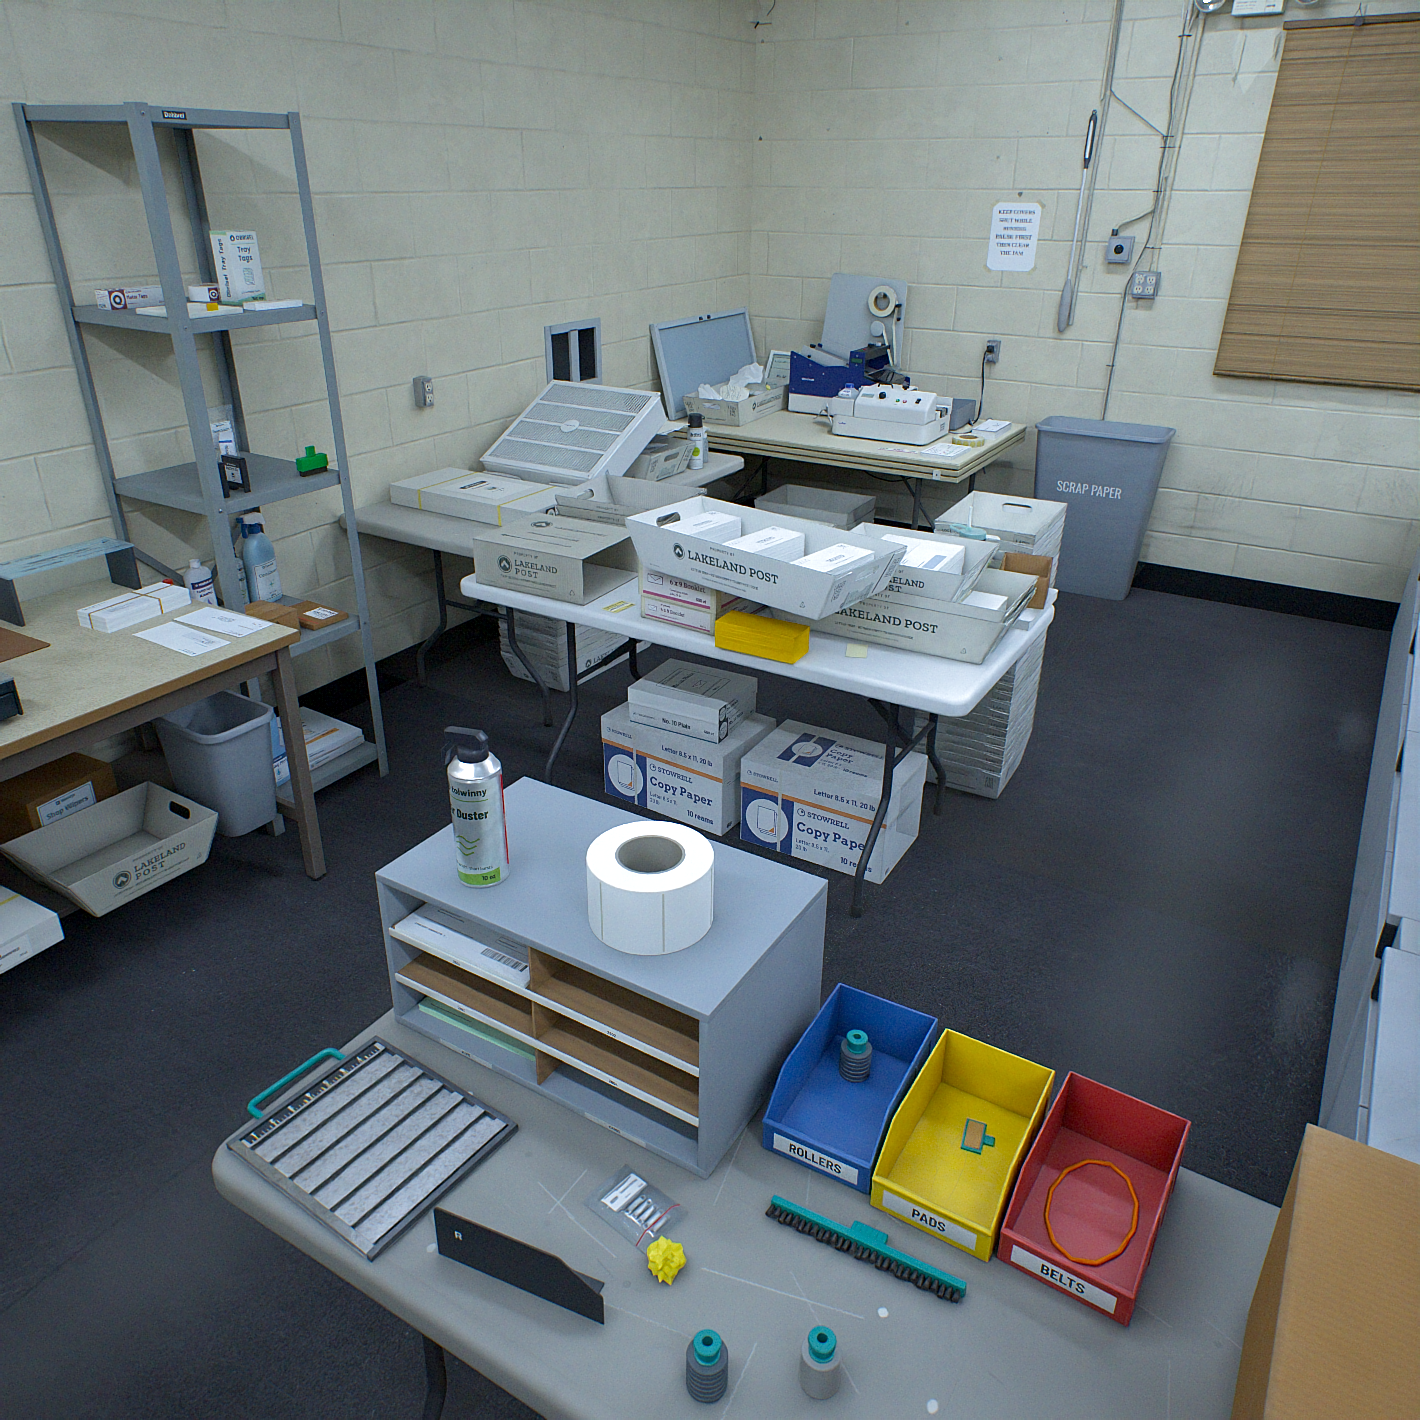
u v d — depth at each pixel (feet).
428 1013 4.964
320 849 10.023
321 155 11.298
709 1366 3.430
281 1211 4.096
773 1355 3.609
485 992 4.735
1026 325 16.841
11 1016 8.524
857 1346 3.639
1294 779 11.948
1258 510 16.103
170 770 9.518
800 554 9.012
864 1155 4.309
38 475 9.656
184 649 8.753
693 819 10.965
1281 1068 8.120
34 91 8.980
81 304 9.638
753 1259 3.917
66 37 9.092
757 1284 3.831
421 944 4.651
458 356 13.534
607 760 11.378
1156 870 10.373
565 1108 4.529
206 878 10.150
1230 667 14.619
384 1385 5.982
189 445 10.781
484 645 15.116
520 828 4.956
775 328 19.000
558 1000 4.333
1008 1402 3.486
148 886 8.724
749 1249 3.952
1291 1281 2.923
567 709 13.348
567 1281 3.681
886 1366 3.581
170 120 8.366
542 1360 3.589
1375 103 13.712
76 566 10.118
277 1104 4.544
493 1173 4.239
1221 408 15.874
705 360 17.931
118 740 10.869
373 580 13.193
